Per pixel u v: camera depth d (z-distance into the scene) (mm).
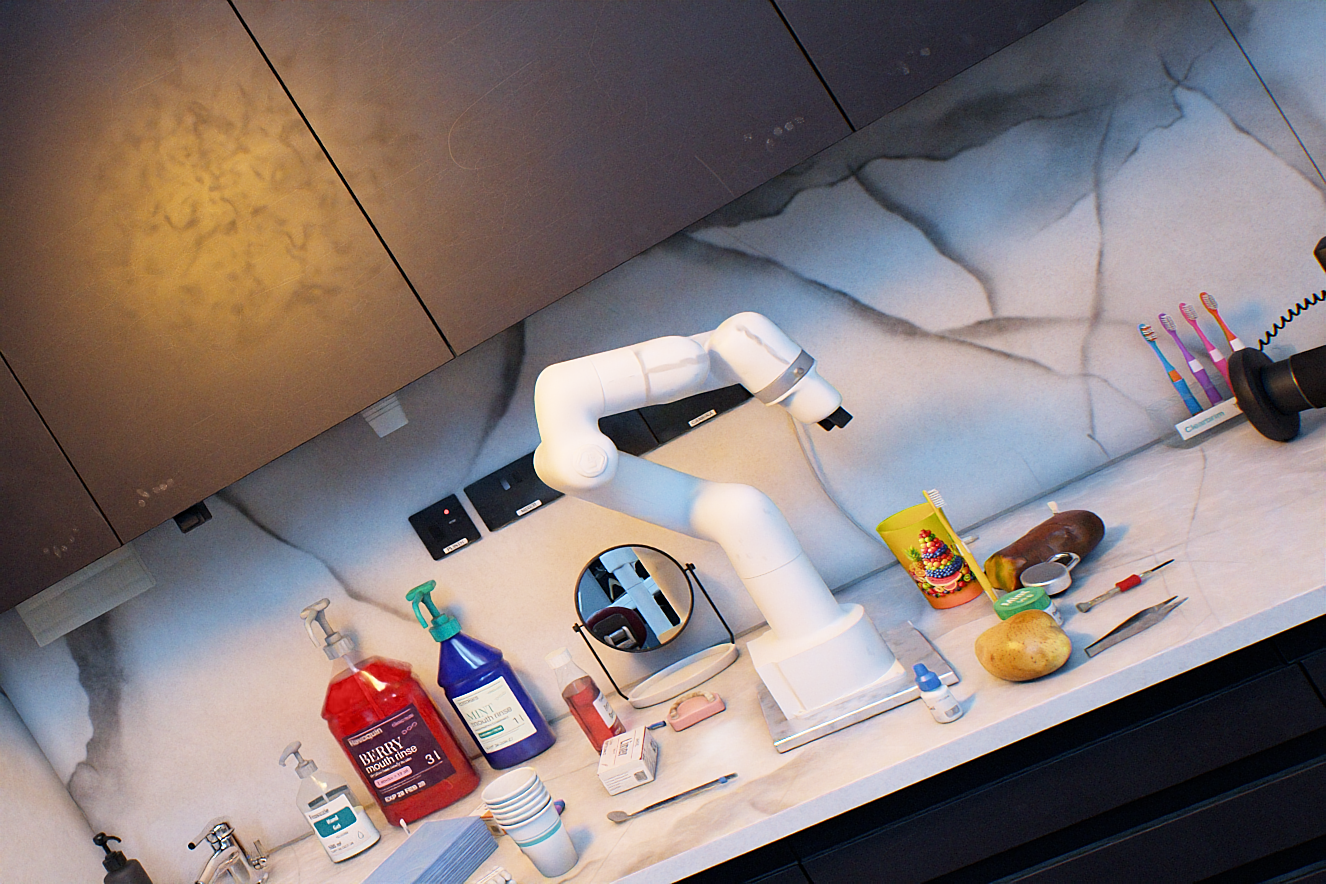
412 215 1447
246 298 1507
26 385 1590
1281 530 1199
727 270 1704
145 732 2010
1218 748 1119
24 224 1558
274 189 1480
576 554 1809
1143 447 1617
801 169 1664
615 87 1376
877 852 1202
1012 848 1203
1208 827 1131
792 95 1336
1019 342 1635
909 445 1684
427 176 1437
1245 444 1451
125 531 1589
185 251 1516
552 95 1392
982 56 1290
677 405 1737
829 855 1213
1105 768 1144
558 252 1416
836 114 1329
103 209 1532
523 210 1418
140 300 1538
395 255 1459
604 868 1285
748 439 1730
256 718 1962
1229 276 1569
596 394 1347
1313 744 1130
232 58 1468
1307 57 1516
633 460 1485
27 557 1626
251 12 1455
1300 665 1115
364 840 1740
